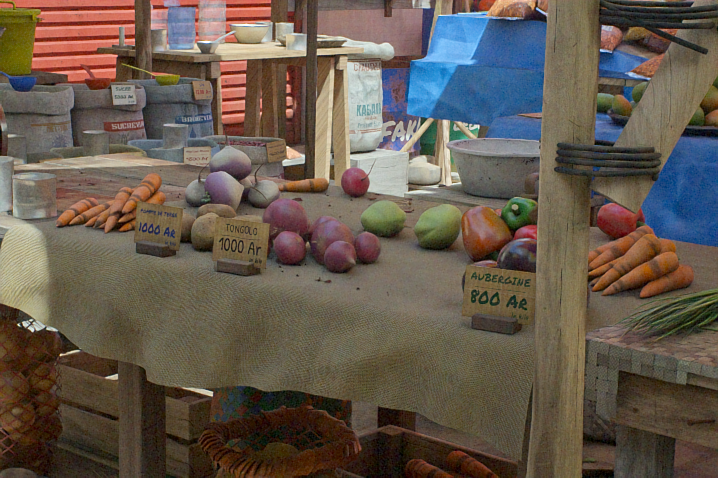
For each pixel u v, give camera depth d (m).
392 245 2.098
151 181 2.209
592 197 3.674
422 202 2.466
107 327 2.000
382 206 2.131
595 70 1.398
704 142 3.561
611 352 1.514
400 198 2.502
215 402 2.425
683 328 1.586
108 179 2.652
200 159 4.422
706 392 1.463
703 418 1.470
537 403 1.466
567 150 1.397
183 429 2.507
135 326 1.967
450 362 1.627
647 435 1.543
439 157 6.862
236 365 1.849
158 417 2.084
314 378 1.745
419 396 1.662
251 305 1.837
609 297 1.806
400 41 9.249
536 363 1.461
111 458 2.648
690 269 1.864
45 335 2.536
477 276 1.646
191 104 4.861
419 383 1.661
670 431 1.497
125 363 2.062
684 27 1.341
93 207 2.228
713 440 1.466
